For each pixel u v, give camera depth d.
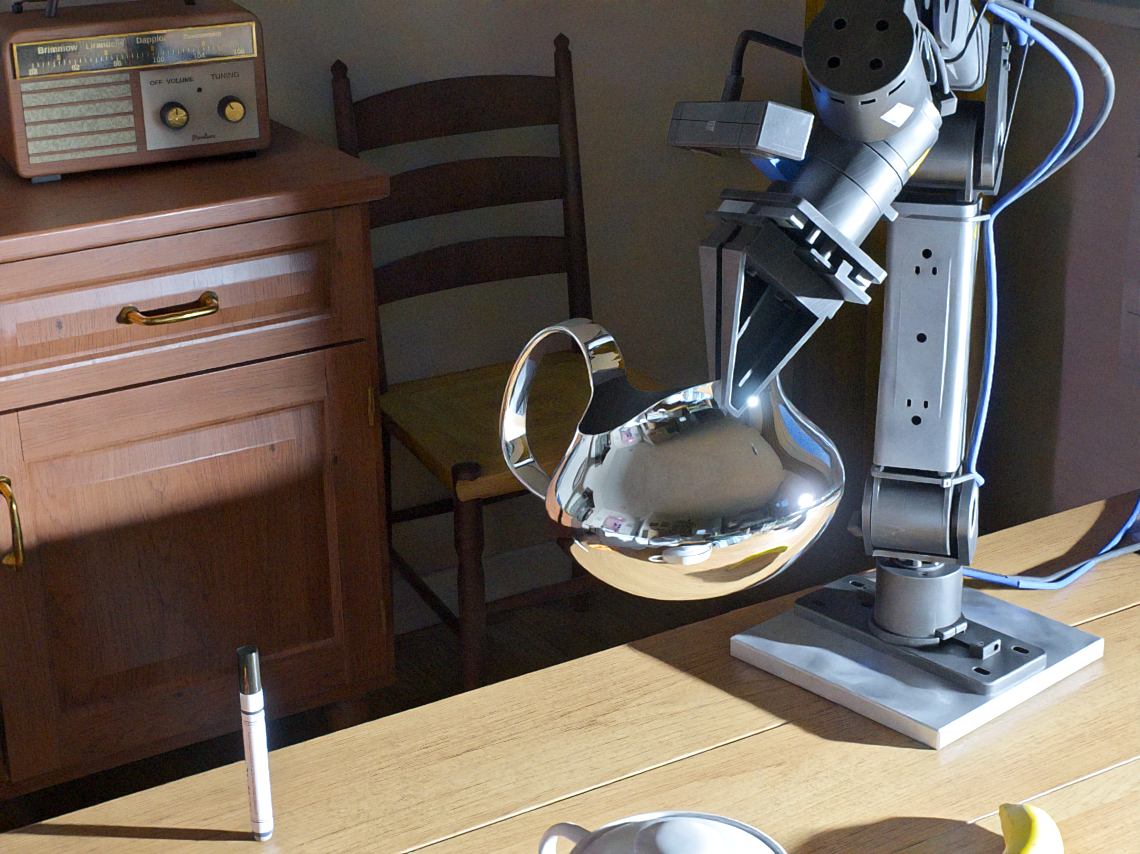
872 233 3.146
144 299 2.361
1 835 1.365
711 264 1.174
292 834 1.359
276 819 1.376
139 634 2.488
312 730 2.986
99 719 2.494
